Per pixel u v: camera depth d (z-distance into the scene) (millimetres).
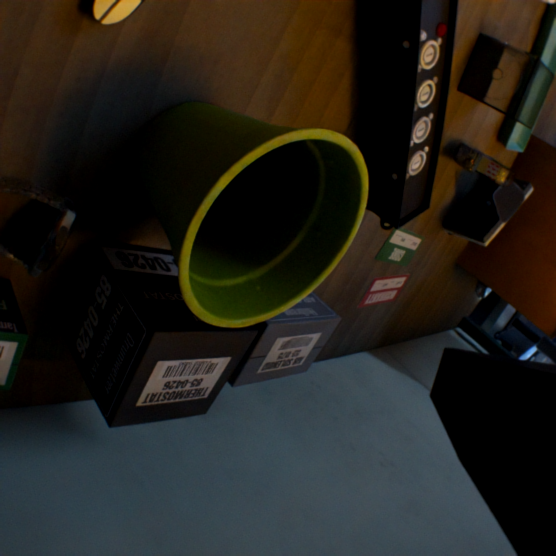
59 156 240
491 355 64
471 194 631
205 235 291
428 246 643
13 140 214
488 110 525
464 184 602
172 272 309
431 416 651
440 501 475
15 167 224
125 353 254
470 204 610
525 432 50
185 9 231
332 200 268
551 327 637
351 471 468
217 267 272
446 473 532
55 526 260
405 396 672
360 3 302
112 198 281
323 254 277
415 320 807
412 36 281
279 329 358
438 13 282
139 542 284
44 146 230
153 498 329
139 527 297
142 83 246
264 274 280
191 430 422
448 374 70
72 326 303
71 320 305
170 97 264
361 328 663
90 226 283
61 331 316
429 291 762
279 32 280
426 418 639
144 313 247
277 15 270
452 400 68
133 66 235
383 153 379
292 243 285
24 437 313
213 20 246
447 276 780
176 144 231
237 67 279
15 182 219
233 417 467
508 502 50
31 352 308
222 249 287
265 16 266
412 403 662
